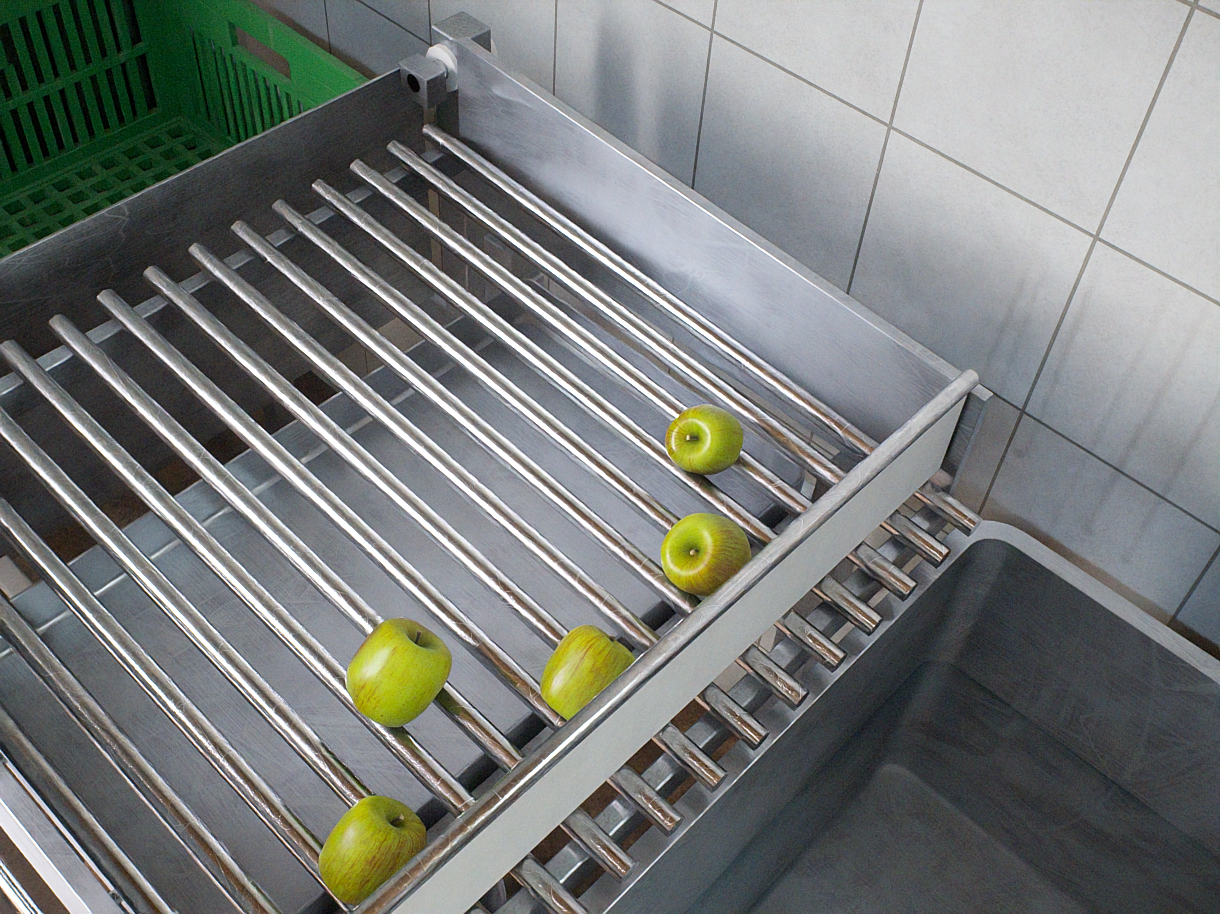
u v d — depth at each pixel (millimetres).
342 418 1154
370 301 1369
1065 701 1069
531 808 748
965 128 1076
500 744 838
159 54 1489
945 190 1123
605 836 807
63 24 1402
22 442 950
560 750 725
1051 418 1175
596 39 1329
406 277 1391
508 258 1236
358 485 1127
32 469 942
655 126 1336
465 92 1192
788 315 1047
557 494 968
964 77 1051
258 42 1810
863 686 1013
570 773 765
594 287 1108
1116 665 1006
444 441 1166
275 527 925
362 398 1009
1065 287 1090
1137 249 1024
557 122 1122
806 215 1254
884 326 987
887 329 985
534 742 948
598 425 1188
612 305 1096
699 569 886
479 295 1441
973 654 1120
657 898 893
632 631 901
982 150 1076
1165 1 906
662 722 843
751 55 1196
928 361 968
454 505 1119
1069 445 1177
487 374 1035
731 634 848
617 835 837
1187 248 994
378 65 1632
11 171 1435
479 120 1200
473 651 884
